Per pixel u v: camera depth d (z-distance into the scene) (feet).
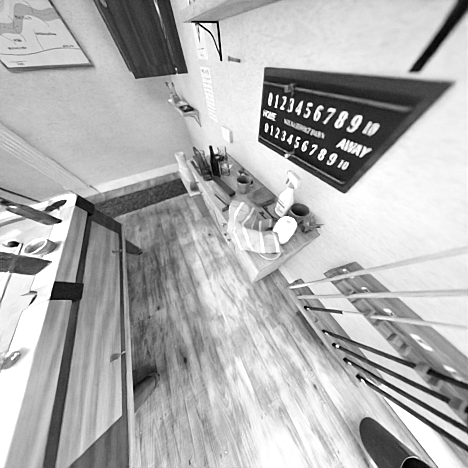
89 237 3.004
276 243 1.693
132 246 4.602
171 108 6.194
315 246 2.394
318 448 2.543
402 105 0.868
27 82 4.138
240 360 3.290
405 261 1.114
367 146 1.111
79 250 2.551
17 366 1.429
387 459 2.118
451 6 0.647
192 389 3.029
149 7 2.740
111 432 1.817
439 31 0.663
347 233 1.712
